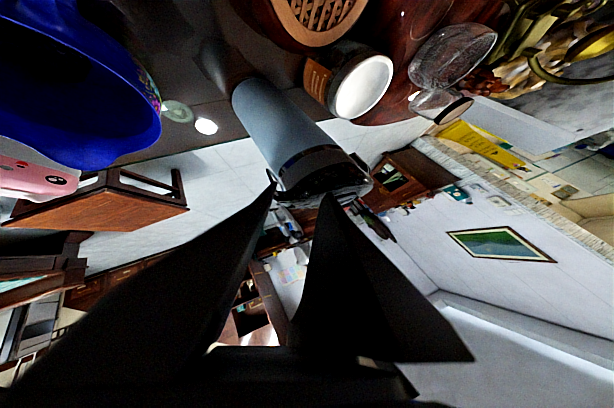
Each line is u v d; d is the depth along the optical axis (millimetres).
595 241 1119
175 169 878
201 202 1359
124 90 165
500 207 1393
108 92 162
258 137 159
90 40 92
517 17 171
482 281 1952
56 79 127
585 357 1251
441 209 1947
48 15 76
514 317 1724
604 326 1228
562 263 1256
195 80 191
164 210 681
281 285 2774
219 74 194
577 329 1381
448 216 1913
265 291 2220
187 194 1168
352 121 293
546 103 442
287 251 3090
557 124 434
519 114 478
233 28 162
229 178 1172
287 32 133
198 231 2054
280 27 128
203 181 1091
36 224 486
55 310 1464
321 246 75
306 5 121
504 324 1735
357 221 3429
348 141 1296
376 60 162
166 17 141
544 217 1220
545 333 1459
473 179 1495
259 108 159
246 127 185
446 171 1647
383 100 252
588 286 1196
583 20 200
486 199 1454
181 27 149
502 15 188
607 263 1064
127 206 564
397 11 149
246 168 1131
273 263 2970
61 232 1049
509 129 591
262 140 153
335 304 52
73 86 147
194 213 1511
